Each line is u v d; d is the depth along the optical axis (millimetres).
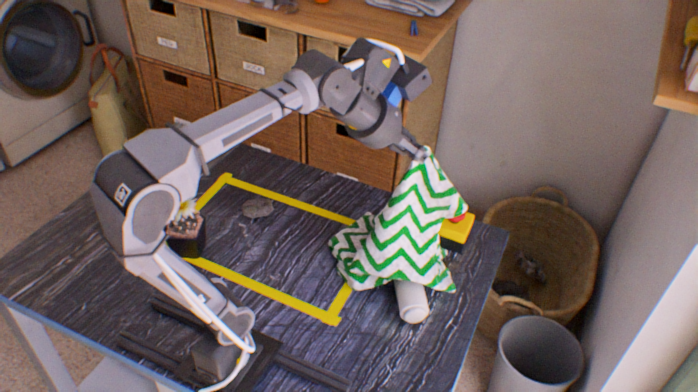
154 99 2007
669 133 1498
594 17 1579
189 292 623
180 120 2002
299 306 1024
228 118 636
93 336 963
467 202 2183
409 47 1407
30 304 1009
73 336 984
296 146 1837
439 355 958
